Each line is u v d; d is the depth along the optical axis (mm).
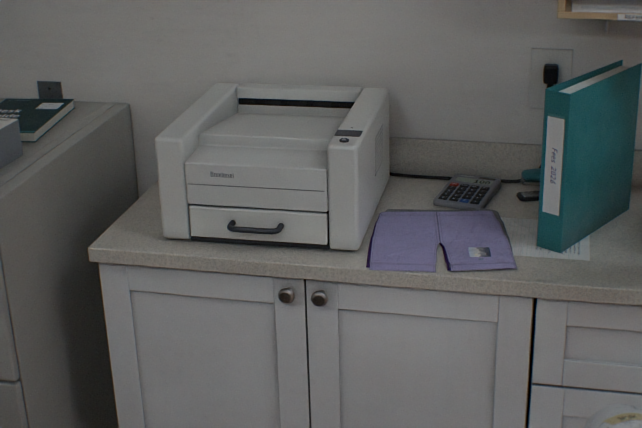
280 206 1848
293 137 1888
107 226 2243
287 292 1832
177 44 2242
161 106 2307
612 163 1899
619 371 1768
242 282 1876
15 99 2295
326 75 2190
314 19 2150
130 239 1938
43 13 2288
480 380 1845
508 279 1741
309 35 2165
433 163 2193
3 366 1885
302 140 1883
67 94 2350
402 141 2191
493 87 2116
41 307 1970
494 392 1841
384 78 2163
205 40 2223
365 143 1853
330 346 1883
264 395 1966
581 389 1801
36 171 1921
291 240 1866
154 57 2266
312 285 1844
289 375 1928
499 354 1809
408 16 2102
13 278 1859
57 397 2056
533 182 2051
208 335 1944
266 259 1841
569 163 1772
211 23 2206
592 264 1784
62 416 2082
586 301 1719
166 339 1970
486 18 2066
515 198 2073
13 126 1964
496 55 2089
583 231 1875
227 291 1890
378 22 2121
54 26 2294
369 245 1880
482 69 2107
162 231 1969
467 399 1866
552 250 1837
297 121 2055
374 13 2116
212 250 1883
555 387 1809
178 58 2254
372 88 2104
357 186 1805
